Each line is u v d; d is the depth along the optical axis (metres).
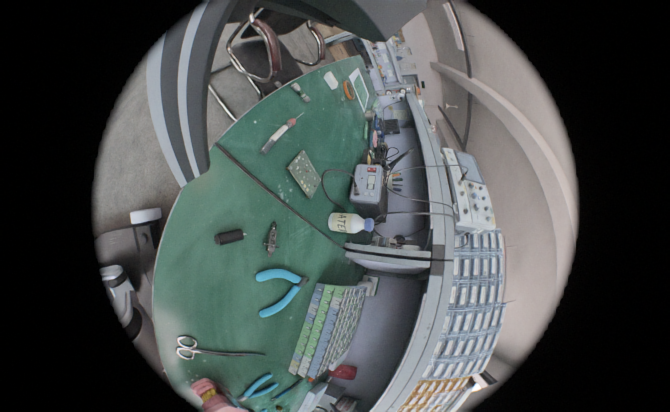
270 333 0.167
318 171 0.308
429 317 0.230
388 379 0.299
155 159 0.282
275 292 0.193
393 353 0.394
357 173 0.465
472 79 1.140
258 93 0.505
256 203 0.170
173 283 0.063
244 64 0.342
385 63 1.839
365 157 0.558
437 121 4.857
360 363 0.414
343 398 0.250
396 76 2.041
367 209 0.473
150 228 0.221
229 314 0.116
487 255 0.338
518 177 0.887
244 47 0.276
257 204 0.172
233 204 0.141
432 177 0.419
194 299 0.081
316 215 0.308
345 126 0.423
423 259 0.348
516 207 0.992
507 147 1.046
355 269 0.520
